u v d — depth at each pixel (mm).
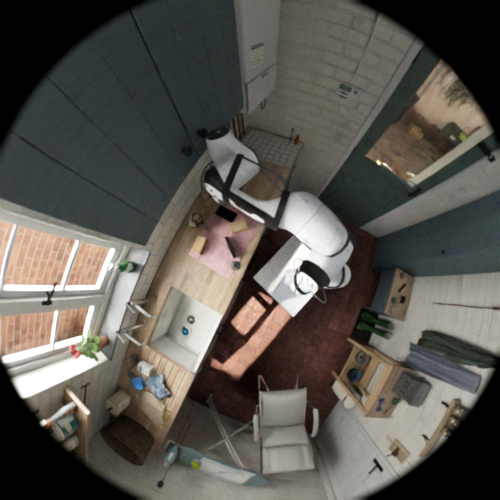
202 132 394
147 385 767
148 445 630
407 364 876
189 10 109
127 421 666
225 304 905
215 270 947
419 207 998
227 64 312
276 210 316
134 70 144
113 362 723
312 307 1723
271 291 1021
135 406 746
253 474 601
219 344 1675
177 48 171
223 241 983
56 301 404
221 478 587
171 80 221
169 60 181
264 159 1106
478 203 472
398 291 1271
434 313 885
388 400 758
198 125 390
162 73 192
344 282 413
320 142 1060
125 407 686
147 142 275
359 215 1674
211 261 959
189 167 462
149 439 634
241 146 338
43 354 326
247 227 995
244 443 1100
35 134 74
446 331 690
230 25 202
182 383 801
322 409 1416
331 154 1117
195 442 929
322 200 1797
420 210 1014
